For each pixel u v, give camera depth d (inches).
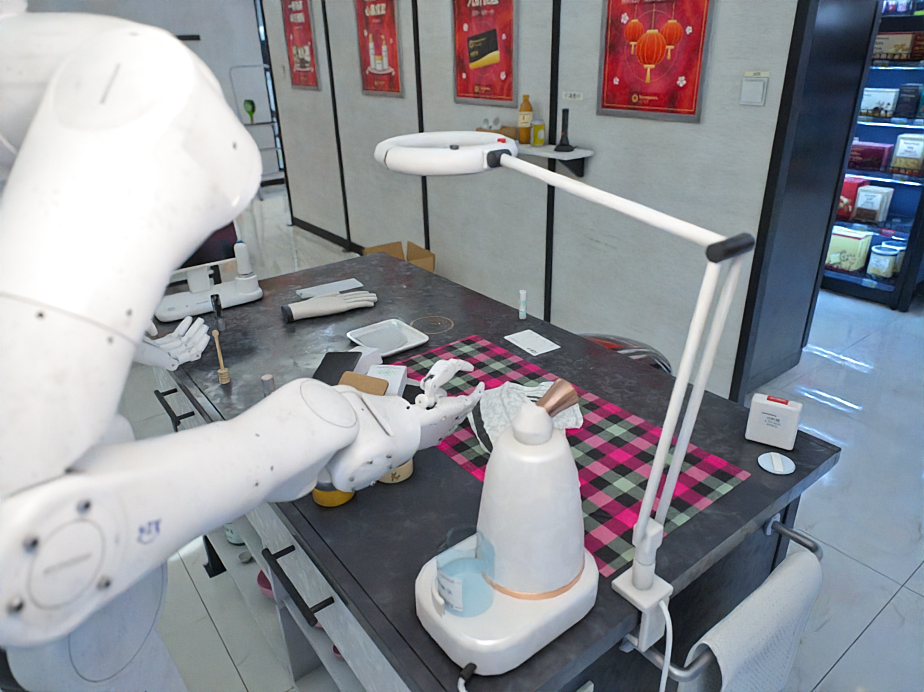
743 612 32.64
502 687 25.42
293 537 37.51
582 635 27.53
